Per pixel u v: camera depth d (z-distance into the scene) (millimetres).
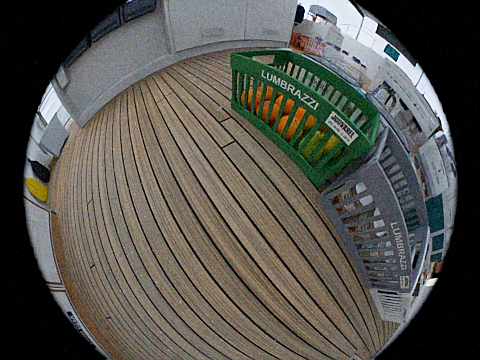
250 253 282
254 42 795
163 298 225
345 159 218
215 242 287
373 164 143
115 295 194
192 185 331
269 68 210
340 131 190
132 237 273
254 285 255
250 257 279
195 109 431
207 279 256
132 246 264
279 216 314
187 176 339
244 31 625
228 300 239
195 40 553
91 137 400
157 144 373
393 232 128
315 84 396
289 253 284
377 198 156
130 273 236
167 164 349
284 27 645
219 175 343
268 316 224
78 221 254
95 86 362
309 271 267
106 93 451
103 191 308
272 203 324
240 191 331
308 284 254
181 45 538
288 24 605
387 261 161
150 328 174
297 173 356
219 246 285
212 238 290
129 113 440
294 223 309
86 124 454
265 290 251
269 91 382
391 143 212
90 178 320
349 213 239
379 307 159
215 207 315
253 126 407
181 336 181
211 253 278
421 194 134
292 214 316
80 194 292
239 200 323
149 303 212
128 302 197
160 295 227
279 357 154
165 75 570
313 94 186
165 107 440
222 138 385
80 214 265
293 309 229
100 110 491
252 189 334
